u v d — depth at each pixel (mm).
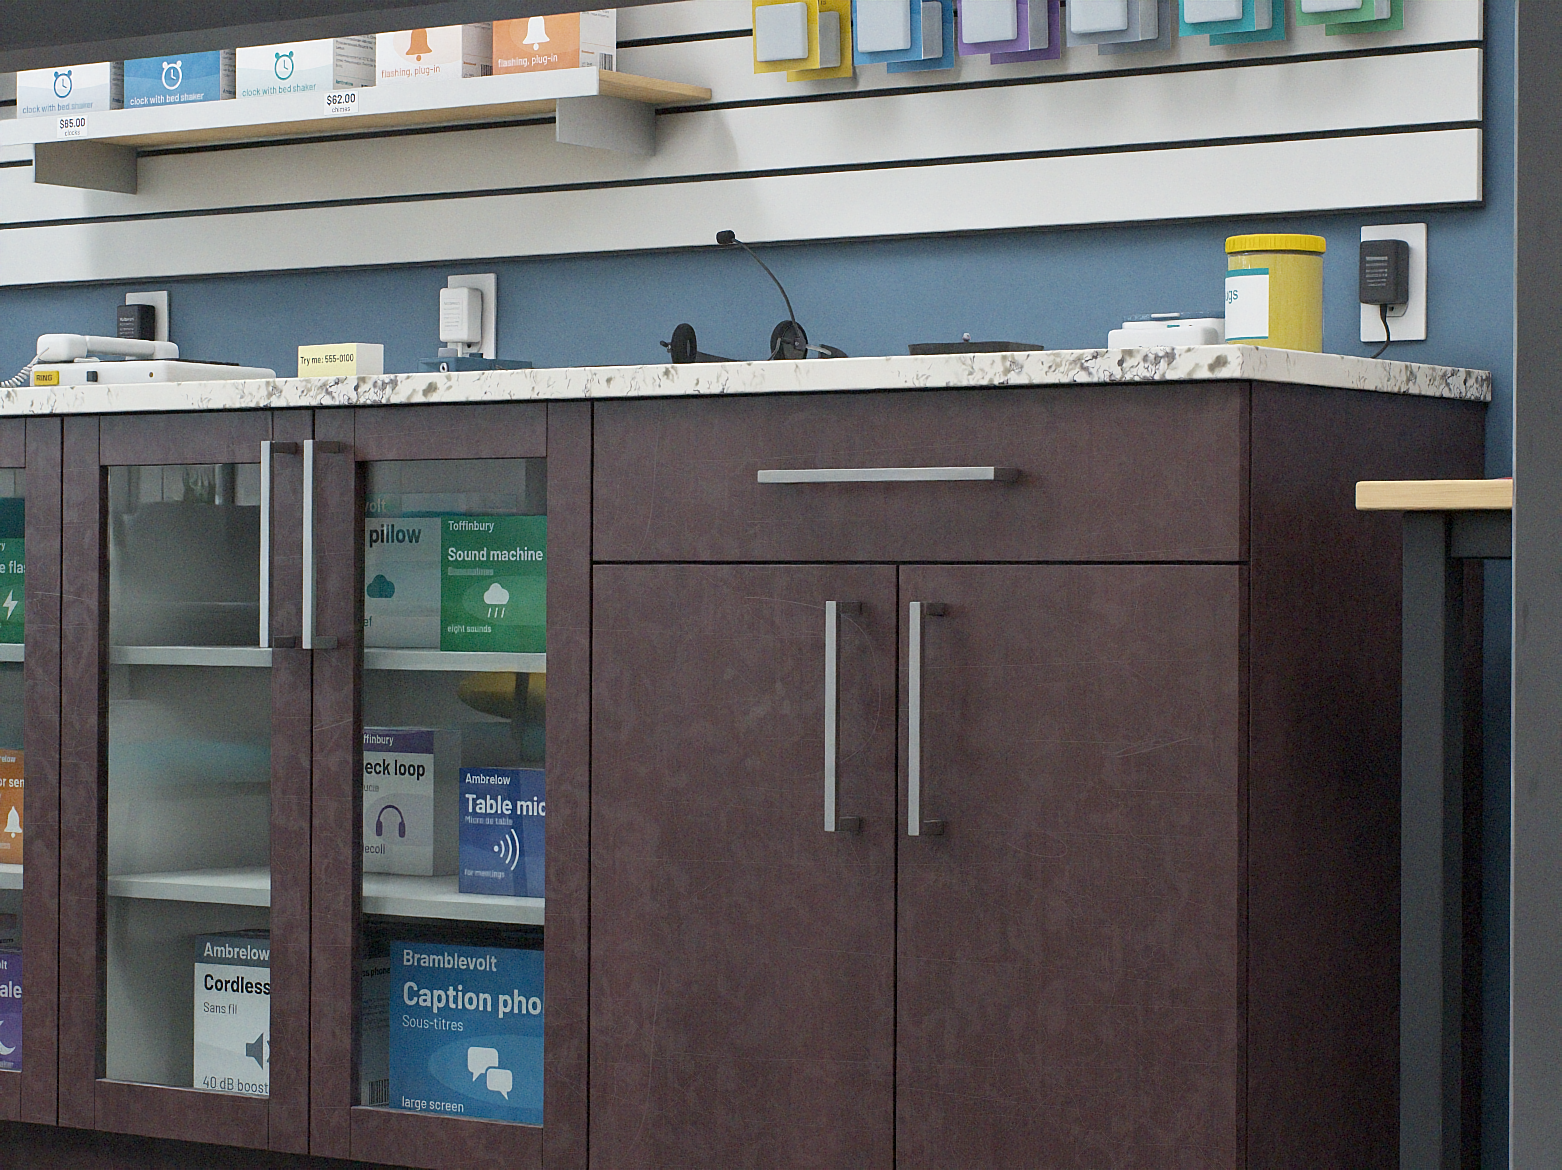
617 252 4498
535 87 4290
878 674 3716
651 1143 3866
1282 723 3556
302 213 4760
